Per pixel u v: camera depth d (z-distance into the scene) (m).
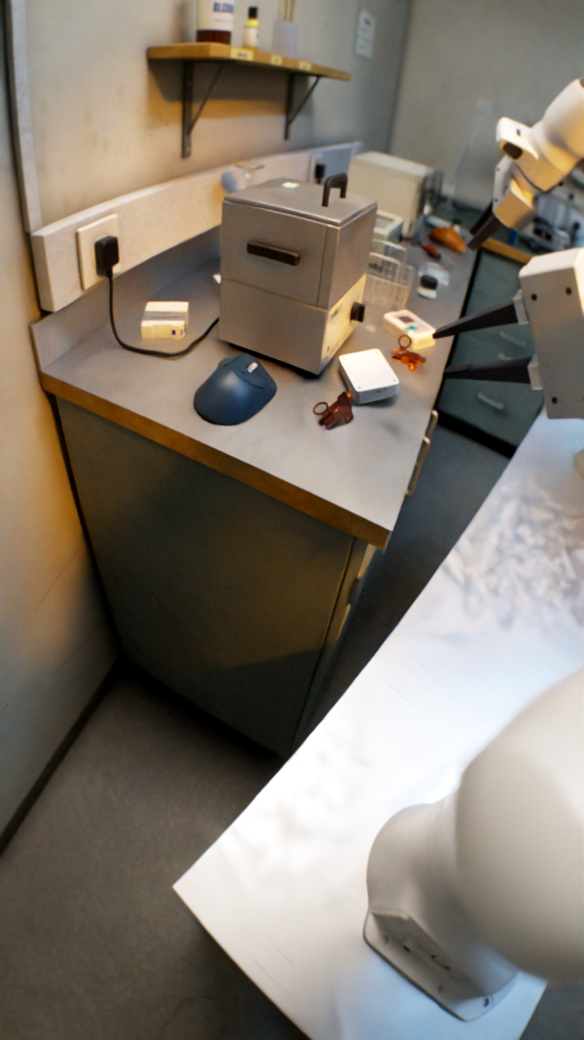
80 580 0.946
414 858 0.330
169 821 1.025
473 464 2.017
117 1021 0.705
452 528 1.746
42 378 0.649
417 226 1.283
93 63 0.477
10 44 0.348
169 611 0.888
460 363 1.886
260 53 0.617
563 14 1.165
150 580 0.851
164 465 0.632
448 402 2.022
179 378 0.648
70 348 0.681
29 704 0.883
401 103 1.782
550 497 0.801
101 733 1.142
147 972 0.790
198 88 0.692
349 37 1.120
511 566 0.681
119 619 1.051
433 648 0.580
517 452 0.878
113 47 0.489
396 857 0.365
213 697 1.045
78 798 1.024
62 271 0.564
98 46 0.467
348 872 0.405
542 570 0.682
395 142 1.917
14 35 0.341
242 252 0.601
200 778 1.104
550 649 0.589
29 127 0.431
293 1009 0.317
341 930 0.368
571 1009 0.714
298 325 0.631
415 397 0.678
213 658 0.916
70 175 0.545
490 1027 0.297
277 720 0.951
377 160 1.185
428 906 0.305
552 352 0.351
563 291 0.315
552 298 0.325
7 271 0.520
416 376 0.720
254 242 0.575
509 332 1.696
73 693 1.050
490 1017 0.304
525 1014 0.300
